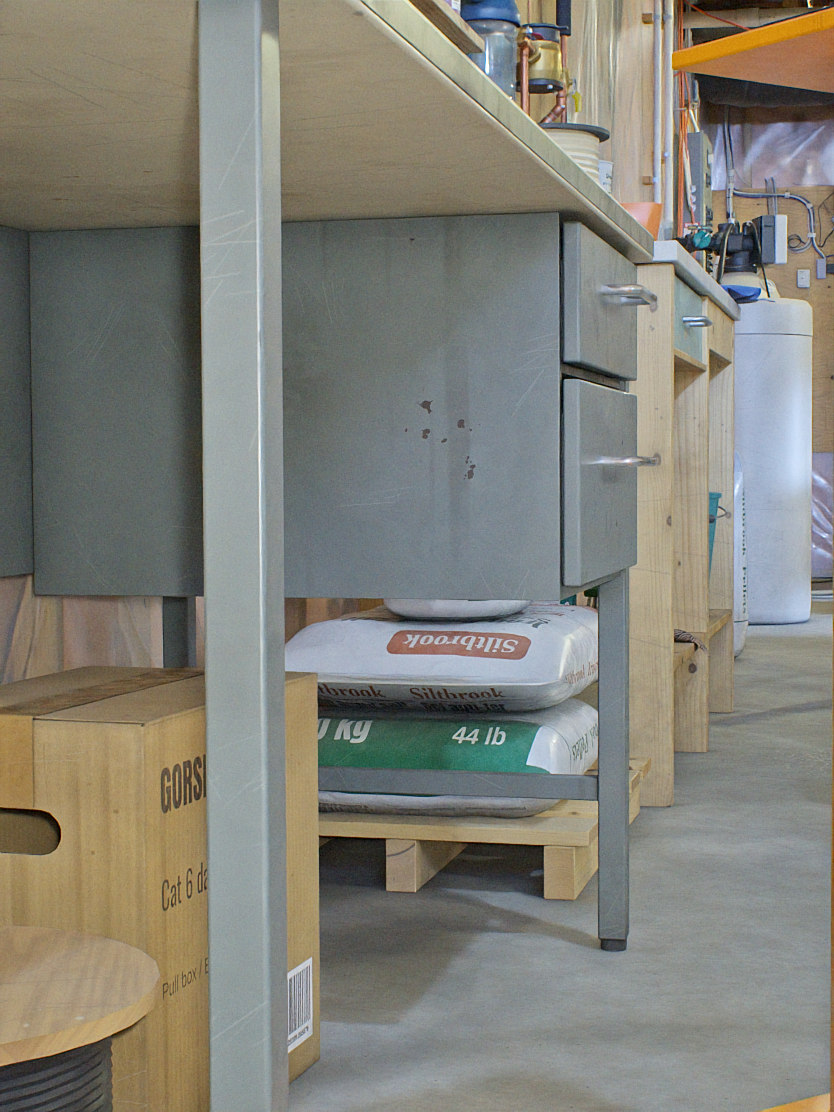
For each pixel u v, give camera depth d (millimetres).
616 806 2018
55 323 1738
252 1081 865
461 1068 1636
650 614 2878
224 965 865
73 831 1345
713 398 3968
